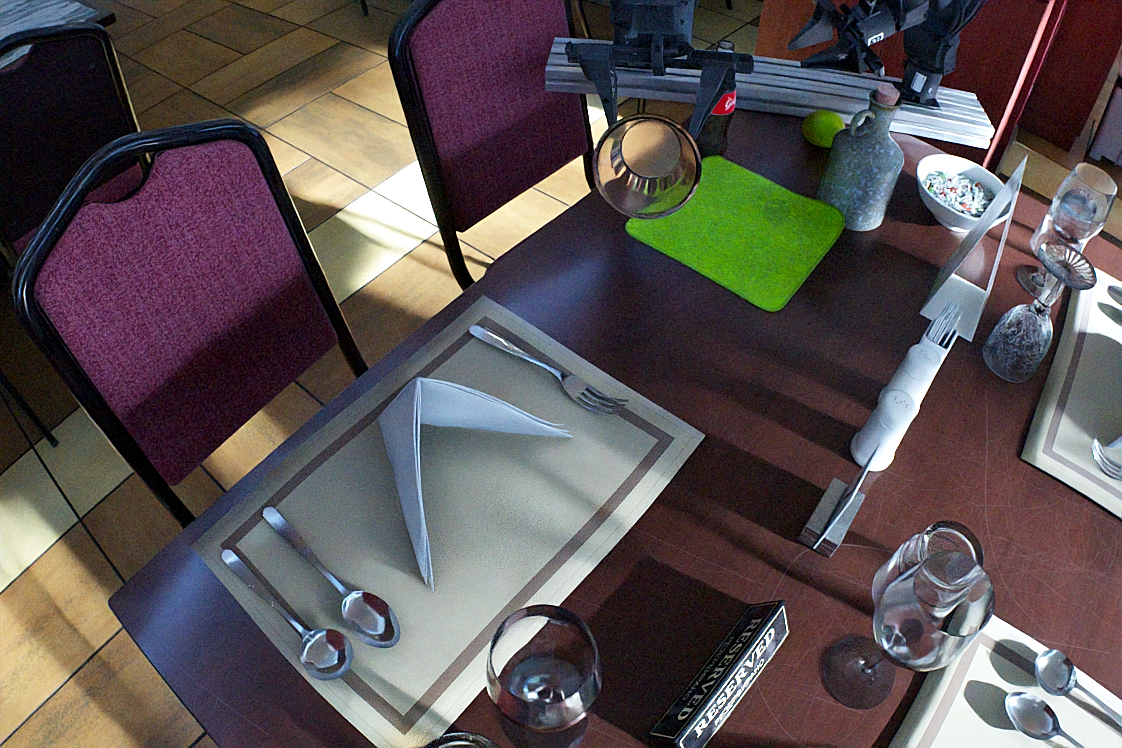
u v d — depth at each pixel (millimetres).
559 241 908
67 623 1313
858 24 874
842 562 644
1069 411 744
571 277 869
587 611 620
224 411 975
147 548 1434
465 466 706
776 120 1094
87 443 1596
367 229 2056
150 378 864
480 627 606
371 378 775
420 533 623
